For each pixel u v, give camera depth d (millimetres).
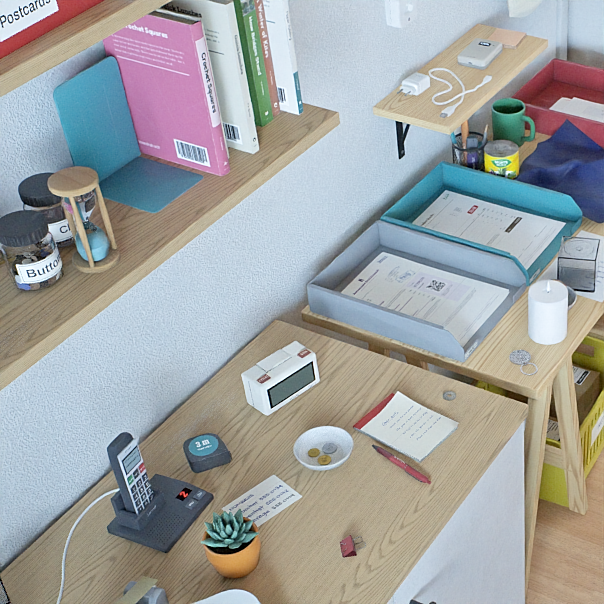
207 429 2028
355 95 2304
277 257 2232
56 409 1817
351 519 1877
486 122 2863
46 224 1464
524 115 2721
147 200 1649
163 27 1571
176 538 1832
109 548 1828
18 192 1513
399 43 2392
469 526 2013
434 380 2129
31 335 1428
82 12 1363
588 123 2753
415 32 2435
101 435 1931
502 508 2139
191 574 1791
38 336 1426
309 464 1957
